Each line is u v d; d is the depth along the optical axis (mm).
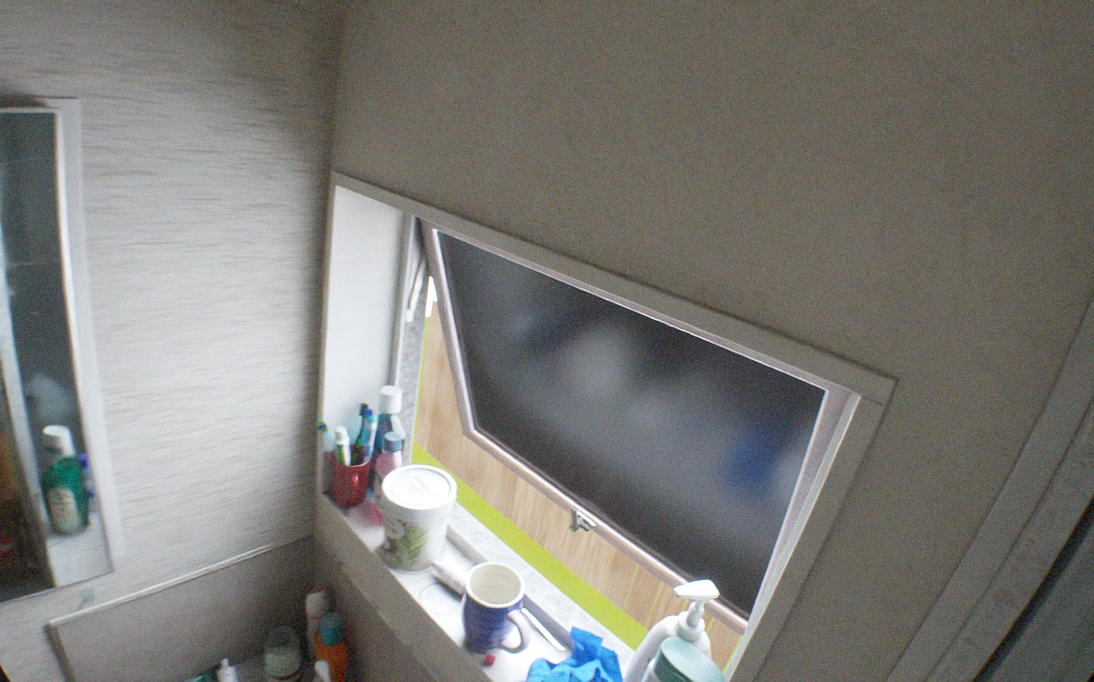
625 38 497
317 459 1054
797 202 418
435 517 893
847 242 397
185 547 929
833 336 413
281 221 864
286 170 839
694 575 907
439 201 711
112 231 689
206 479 919
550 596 924
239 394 914
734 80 436
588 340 823
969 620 352
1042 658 324
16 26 513
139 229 714
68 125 603
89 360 717
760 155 432
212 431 899
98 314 710
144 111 666
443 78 674
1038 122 305
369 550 960
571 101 549
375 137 792
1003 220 328
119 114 645
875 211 381
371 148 803
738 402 671
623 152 516
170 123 695
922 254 364
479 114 640
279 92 787
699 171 468
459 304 1052
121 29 608
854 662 428
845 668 433
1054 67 292
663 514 890
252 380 923
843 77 381
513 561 987
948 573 373
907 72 352
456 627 838
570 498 1086
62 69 576
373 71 776
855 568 421
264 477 1007
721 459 737
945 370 363
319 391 1004
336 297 941
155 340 781
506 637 796
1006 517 337
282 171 835
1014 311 330
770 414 644
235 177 786
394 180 773
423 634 900
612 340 785
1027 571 314
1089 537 287
